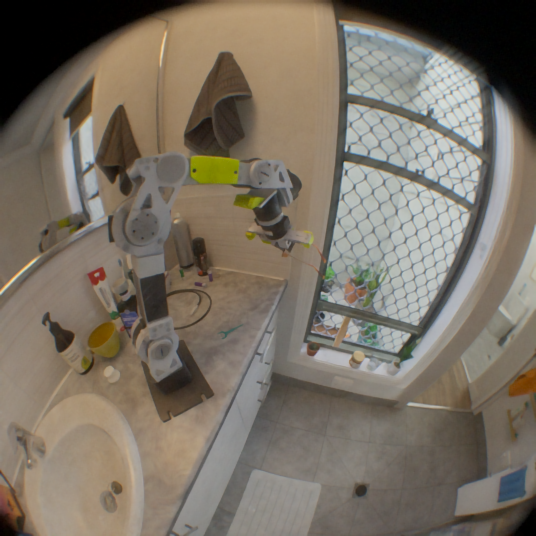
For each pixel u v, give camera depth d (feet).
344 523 1.760
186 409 1.082
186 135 1.103
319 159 1.209
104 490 0.743
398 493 1.957
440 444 2.445
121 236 0.533
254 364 1.978
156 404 1.074
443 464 2.064
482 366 3.727
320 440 3.030
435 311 2.025
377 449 2.749
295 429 3.217
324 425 3.248
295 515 1.980
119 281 1.179
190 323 1.686
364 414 3.343
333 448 2.891
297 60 0.481
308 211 1.635
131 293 1.617
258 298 1.966
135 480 0.664
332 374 3.238
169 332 0.916
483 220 0.936
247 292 2.041
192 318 1.735
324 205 1.526
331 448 2.895
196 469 0.838
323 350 3.241
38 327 0.788
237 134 1.158
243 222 1.903
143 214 0.525
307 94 0.783
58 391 0.975
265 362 2.541
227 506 2.106
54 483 0.415
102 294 1.370
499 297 1.106
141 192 0.472
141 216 0.523
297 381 3.715
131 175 0.503
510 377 1.626
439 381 3.669
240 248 2.144
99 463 0.887
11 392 0.439
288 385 3.925
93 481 0.747
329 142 1.074
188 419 1.054
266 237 1.323
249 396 2.127
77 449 0.789
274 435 3.135
